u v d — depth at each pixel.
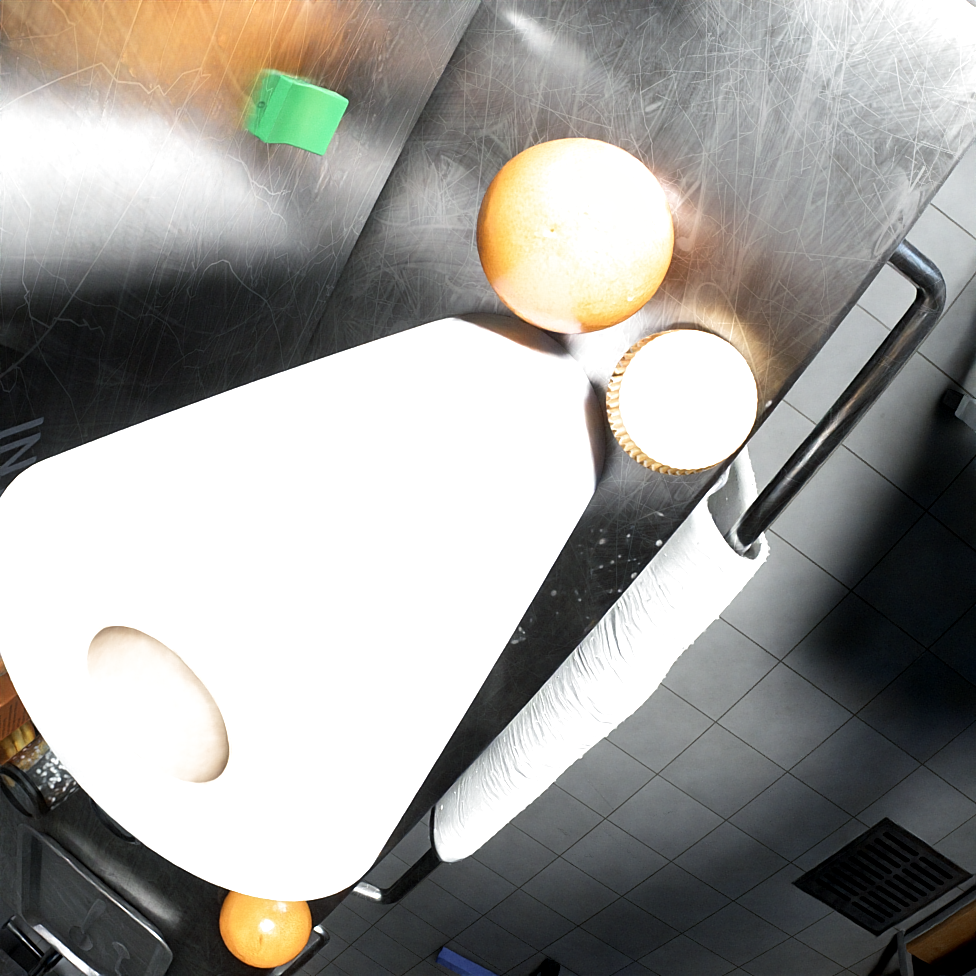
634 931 1.683
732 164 0.279
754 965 1.600
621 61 0.278
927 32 0.234
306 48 0.203
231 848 0.163
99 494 0.135
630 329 0.317
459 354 0.253
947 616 1.169
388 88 0.260
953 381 1.046
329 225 0.294
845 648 1.254
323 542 0.137
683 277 0.301
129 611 0.143
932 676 1.212
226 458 0.141
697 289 0.301
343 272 0.353
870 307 1.056
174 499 0.127
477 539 0.186
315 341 0.371
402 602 0.148
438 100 0.309
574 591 0.370
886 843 1.356
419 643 0.150
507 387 0.251
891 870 1.374
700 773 1.450
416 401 0.203
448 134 0.313
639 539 0.349
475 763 0.557
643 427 0.269
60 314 0.185
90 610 0.149
